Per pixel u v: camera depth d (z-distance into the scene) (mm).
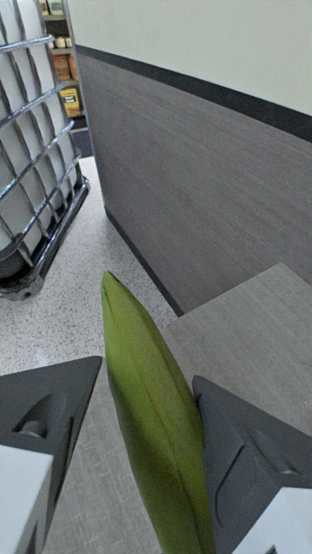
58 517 188
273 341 297
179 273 904
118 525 186
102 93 853
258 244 471
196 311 325
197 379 101
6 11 821
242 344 294
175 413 81
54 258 1372
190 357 283
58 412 55
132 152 833
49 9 2008
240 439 58
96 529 183
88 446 223
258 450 54
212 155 483
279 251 430
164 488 71
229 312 324
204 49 391
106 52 696
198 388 97
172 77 489
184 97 483
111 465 213
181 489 69
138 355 92
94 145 1226
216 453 68
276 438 62
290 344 294
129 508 193
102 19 640
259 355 285
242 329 307
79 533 181
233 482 57
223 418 70
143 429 80
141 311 106
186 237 734
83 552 174
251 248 494
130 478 207
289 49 280
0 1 796
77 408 56
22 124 999
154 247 1038
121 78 682
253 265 510
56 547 175
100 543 178
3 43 835
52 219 1477
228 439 64
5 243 977
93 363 91
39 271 1197
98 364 91
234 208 491
